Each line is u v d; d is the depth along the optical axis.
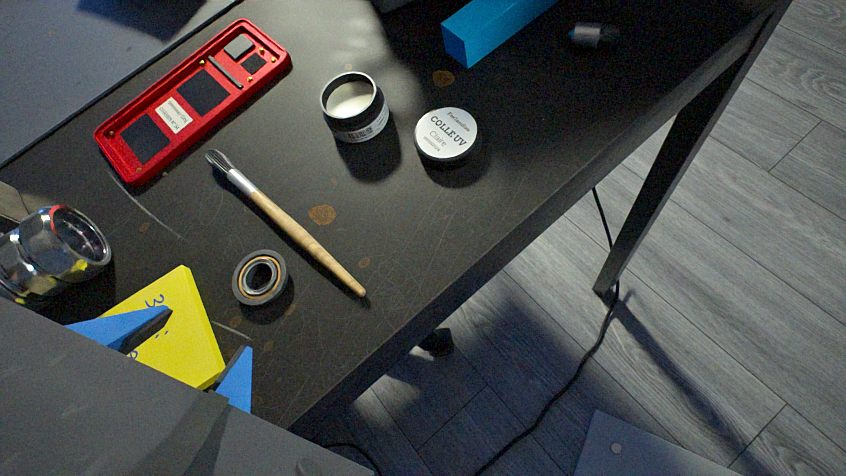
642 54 0.294
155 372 0.102
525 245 0.308
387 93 0.320
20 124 0.376
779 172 0.998
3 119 0.383
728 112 1.081
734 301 0.906
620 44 0.301
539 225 0.298
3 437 0.069
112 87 0.376
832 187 0.964
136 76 0.379
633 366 0.890
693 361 0.874
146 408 0.090
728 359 0.865
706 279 0.933
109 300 0.290
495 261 0.288
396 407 0.939
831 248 0.914
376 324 0.251
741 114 1.073
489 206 0.268
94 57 0.395
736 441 0.809
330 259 0.265
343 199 0.290
